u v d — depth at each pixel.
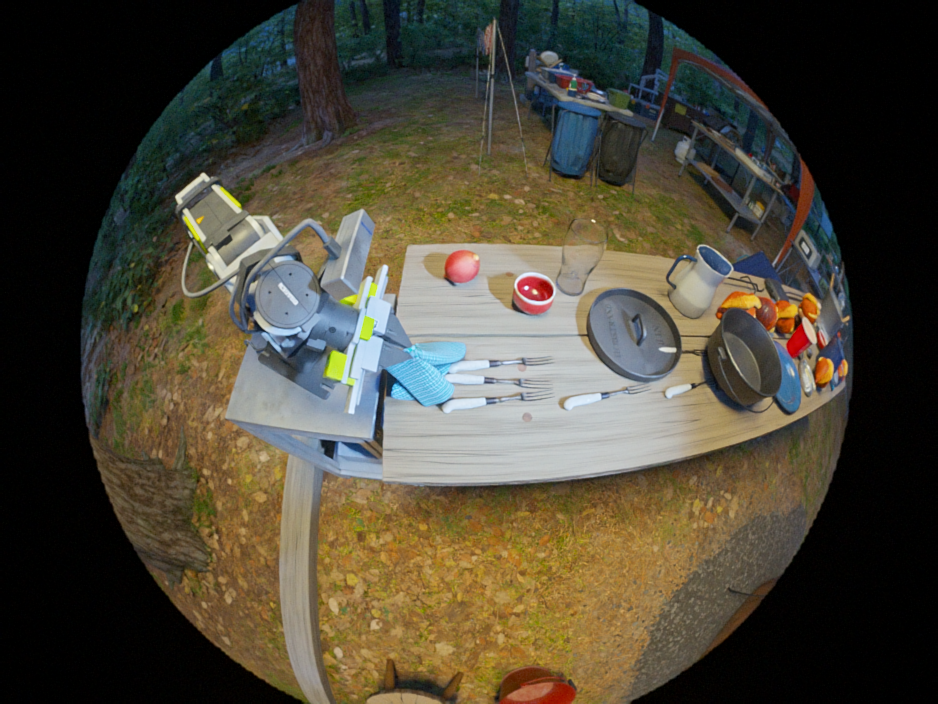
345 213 2.108
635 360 0.551
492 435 0.492
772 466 1.074
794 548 0.622
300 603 0.782
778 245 2.386
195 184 0.298
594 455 0.471
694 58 1.503
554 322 0.610
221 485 1.075
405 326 0.602
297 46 1.830
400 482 0.455
